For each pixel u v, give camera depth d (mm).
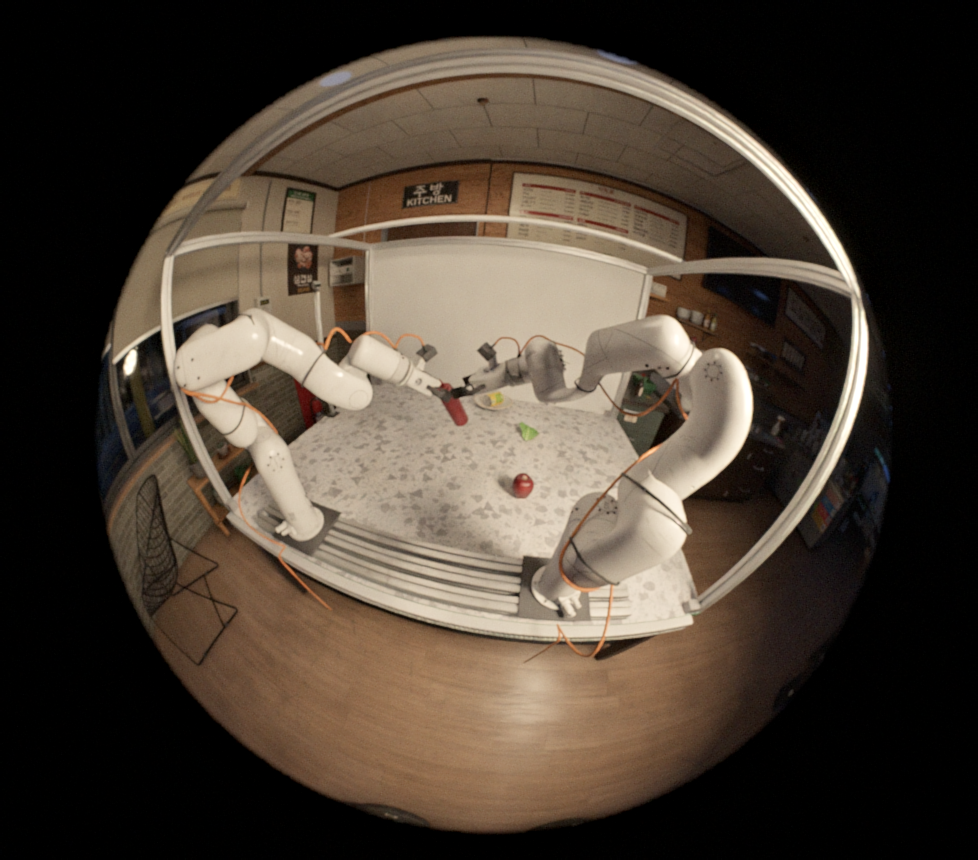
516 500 855
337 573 527
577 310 1259
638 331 316
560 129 721
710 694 461
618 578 282
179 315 545
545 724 578
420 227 1753
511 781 289
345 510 717
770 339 1453
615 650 739
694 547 1444
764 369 1636
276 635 685
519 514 801
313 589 1004
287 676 521
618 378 1423
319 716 410
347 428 1132
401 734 473
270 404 1683
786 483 1717
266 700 321
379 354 491
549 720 596
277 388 1736
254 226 845
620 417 1672
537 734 533
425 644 908
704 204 959
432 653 873
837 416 142
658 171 848
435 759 384
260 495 672
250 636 592
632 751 334
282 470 450
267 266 1188
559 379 505
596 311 1242
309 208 1264
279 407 1801
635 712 550
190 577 605
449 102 487
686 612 457
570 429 1334
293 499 496
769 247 846
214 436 1108
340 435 1074
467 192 1496
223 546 958
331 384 409
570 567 312
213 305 816
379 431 1139
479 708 654
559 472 1008
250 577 891
